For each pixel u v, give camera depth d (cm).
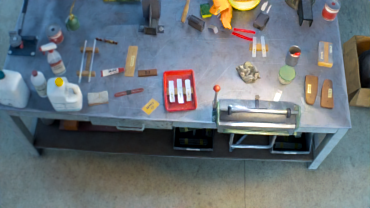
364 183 355.3
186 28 299.5
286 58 295.7
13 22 373.4
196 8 309.1
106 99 260.4
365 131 379.4
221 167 342.8
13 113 254.9
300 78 294.9
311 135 326.2
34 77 240.4
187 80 277.1
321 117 283.1
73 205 307.3
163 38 292.6
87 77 269.1
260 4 320.2
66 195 309.9
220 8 284.9
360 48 405.5
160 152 318.4
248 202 332.5
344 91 295.6
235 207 328.9
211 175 338.2
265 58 298.1
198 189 331.0
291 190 342.8
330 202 342.8
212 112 271.1
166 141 323.4
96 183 318.9
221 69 288.4
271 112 261.0
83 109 258.3
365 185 354.6
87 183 317.5
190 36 296.9
